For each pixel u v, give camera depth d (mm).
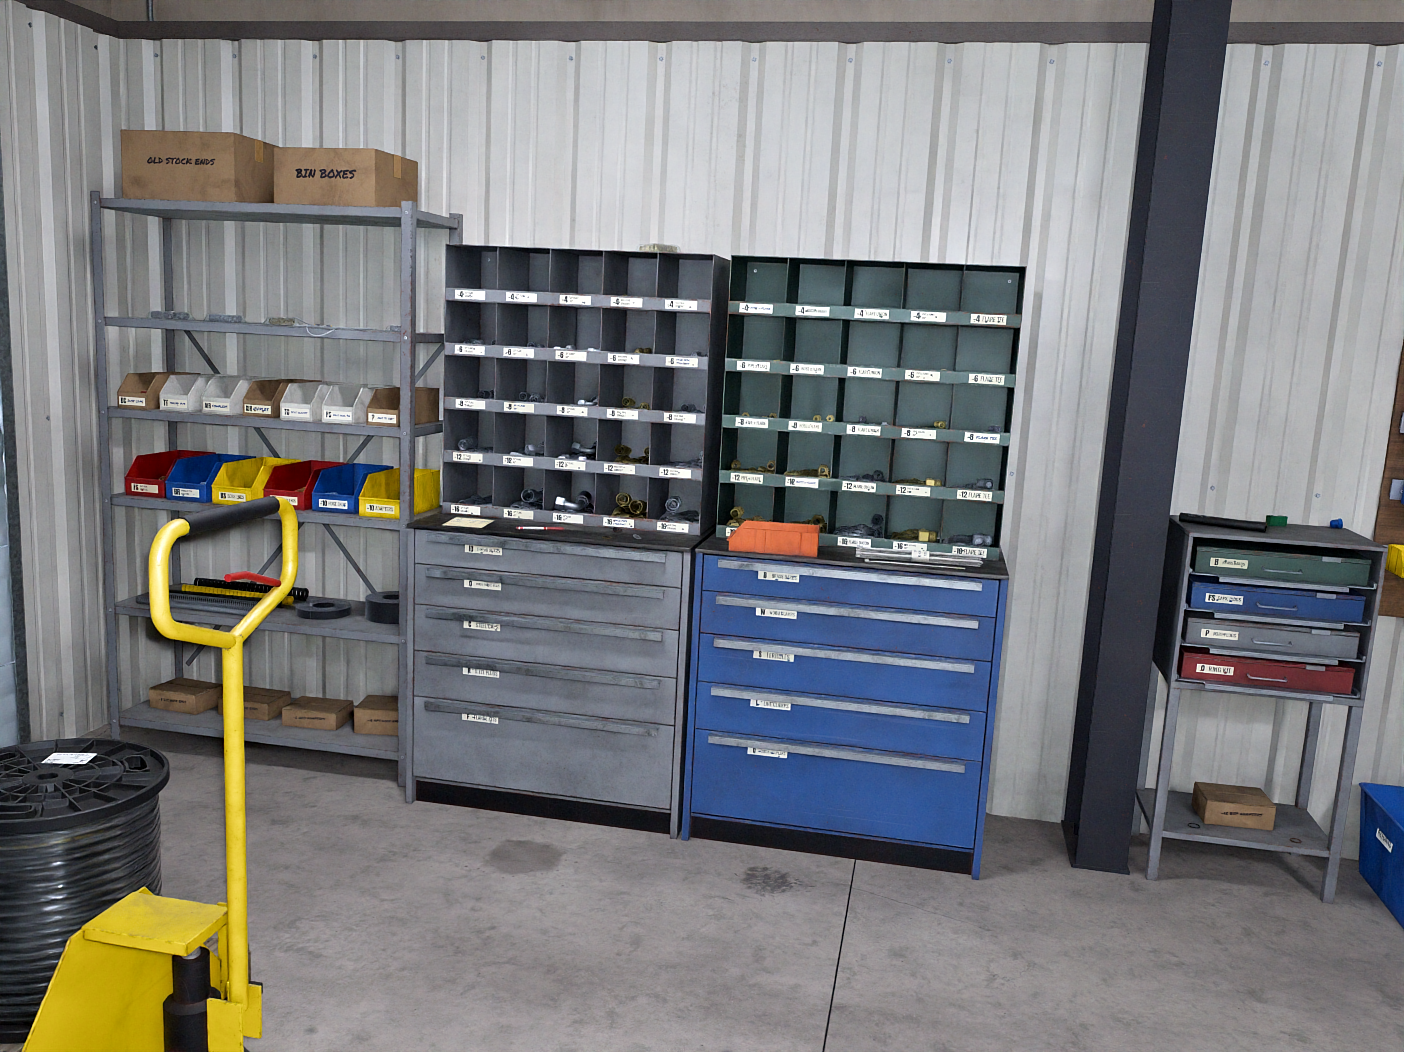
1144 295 3302
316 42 4042
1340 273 3515
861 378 3535
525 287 3965
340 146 4064
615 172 3887
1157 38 3492
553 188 3937
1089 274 3646
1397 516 3561
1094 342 3675
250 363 4261
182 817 3638
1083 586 3801
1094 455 3729
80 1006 2117
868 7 3761
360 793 3888
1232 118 3497
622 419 3702
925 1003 2826
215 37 4091
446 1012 2690
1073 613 3821
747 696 3512
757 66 3765
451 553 3655
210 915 2170
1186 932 3238
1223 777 3809
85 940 2116
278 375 4246
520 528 3656
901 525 3877
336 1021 2635
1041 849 3724
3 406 3659
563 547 3554
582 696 3644
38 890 2291
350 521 3843
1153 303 3301
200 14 4218
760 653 3507
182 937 2090
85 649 4262
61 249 3978
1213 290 3583
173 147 3805
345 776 4023
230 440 4332
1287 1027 2803
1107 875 3564
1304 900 3465
